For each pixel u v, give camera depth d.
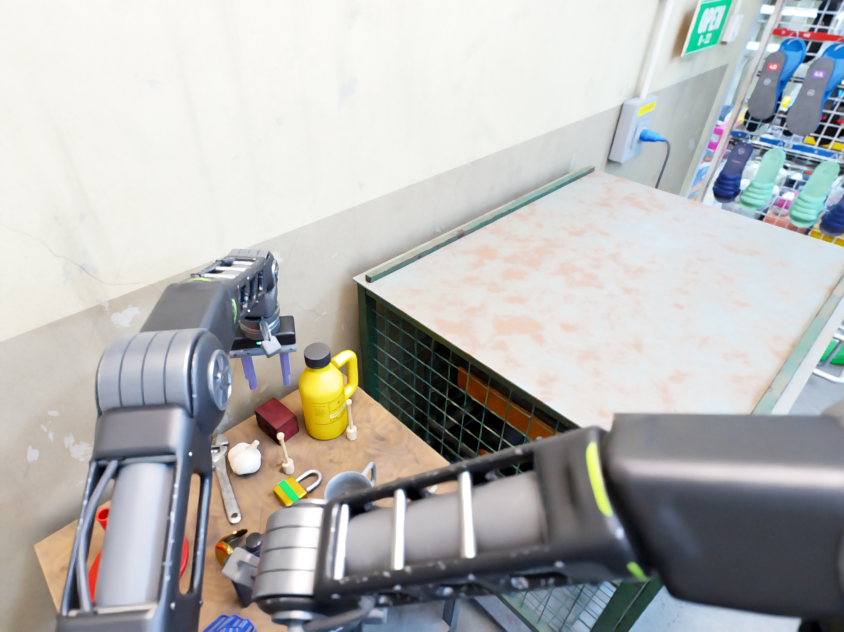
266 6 0.724
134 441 0.376
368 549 0.295
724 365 0.862
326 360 0.906
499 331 0.931
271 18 0.737
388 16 0.873
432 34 0.959
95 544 0.838
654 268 1.107
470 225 1.229
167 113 0.699
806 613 0.186
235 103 0.758
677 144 2.177
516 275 1.082
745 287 1.050
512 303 1.001
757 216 2.628
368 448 0.996
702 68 1.972
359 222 1.057
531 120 1.323
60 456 0.829
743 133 2.360
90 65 0.613
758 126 2.317
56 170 0.639
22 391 0.738
